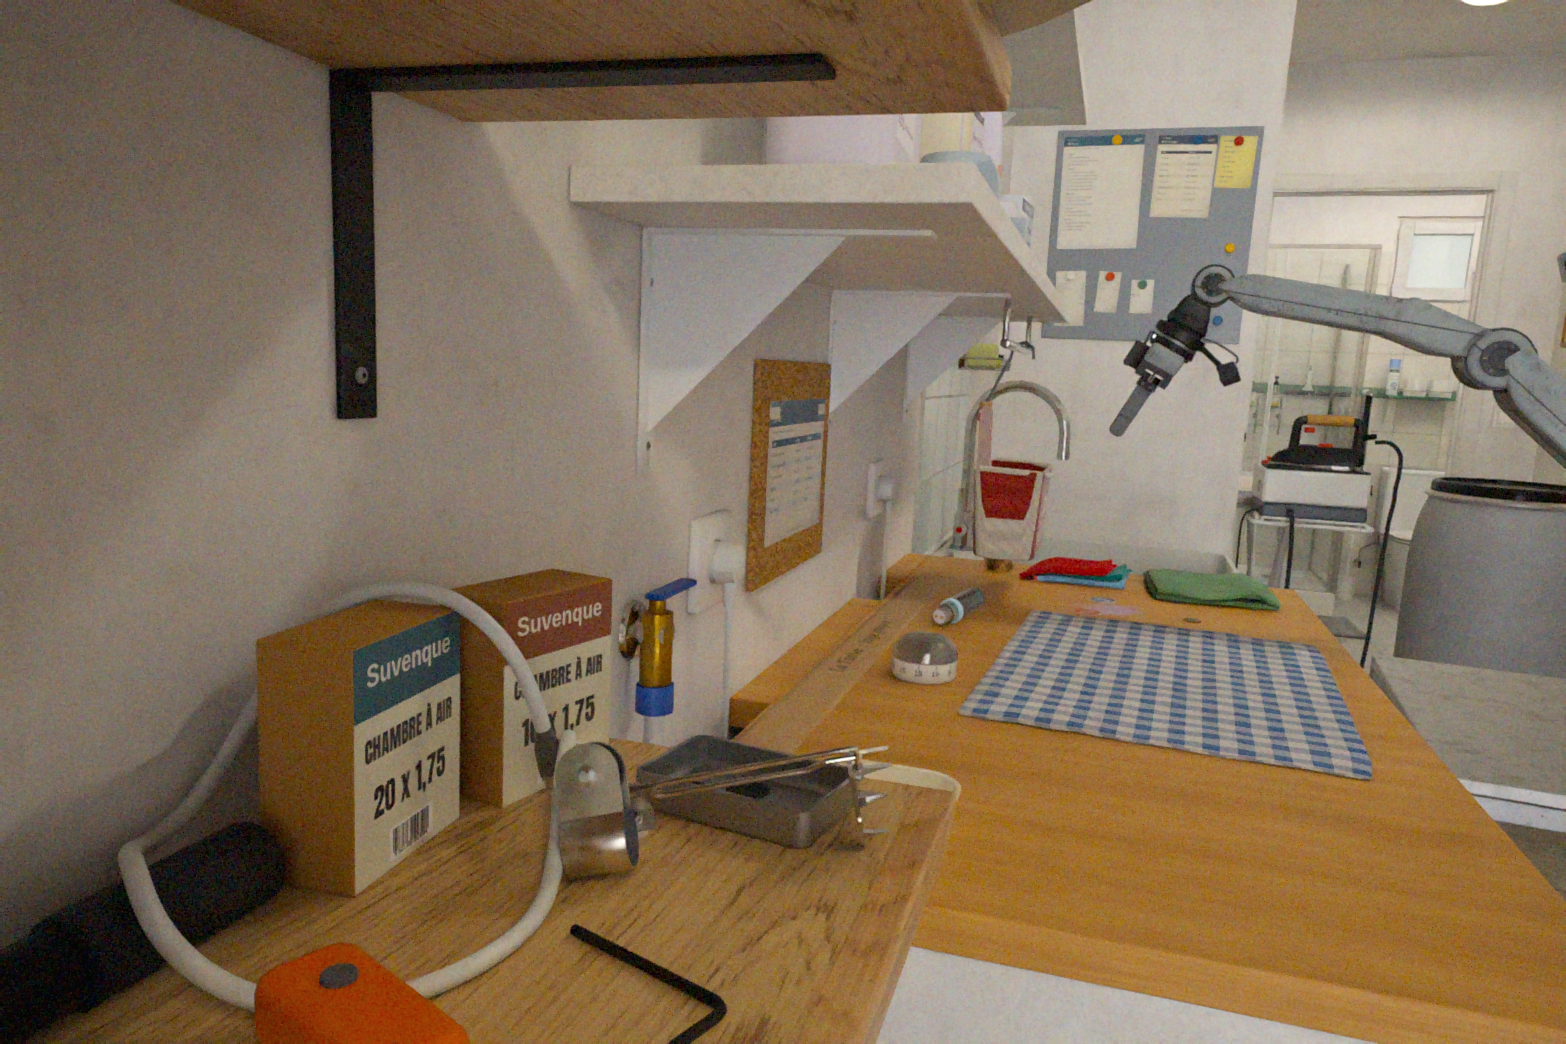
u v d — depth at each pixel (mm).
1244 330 2904
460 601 452
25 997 303
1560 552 3188
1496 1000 594
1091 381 3035
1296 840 787
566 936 382
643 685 811
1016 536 1532
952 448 2343
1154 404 2994
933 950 666
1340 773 921
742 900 413
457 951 370
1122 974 633
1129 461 3034
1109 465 3051
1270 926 659
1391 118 4425
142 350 391
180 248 402
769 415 1072
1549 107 4270
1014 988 658
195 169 406
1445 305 6320
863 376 1297
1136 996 636
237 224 426
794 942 385
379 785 412
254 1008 298
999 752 937
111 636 389
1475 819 844
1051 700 1083
